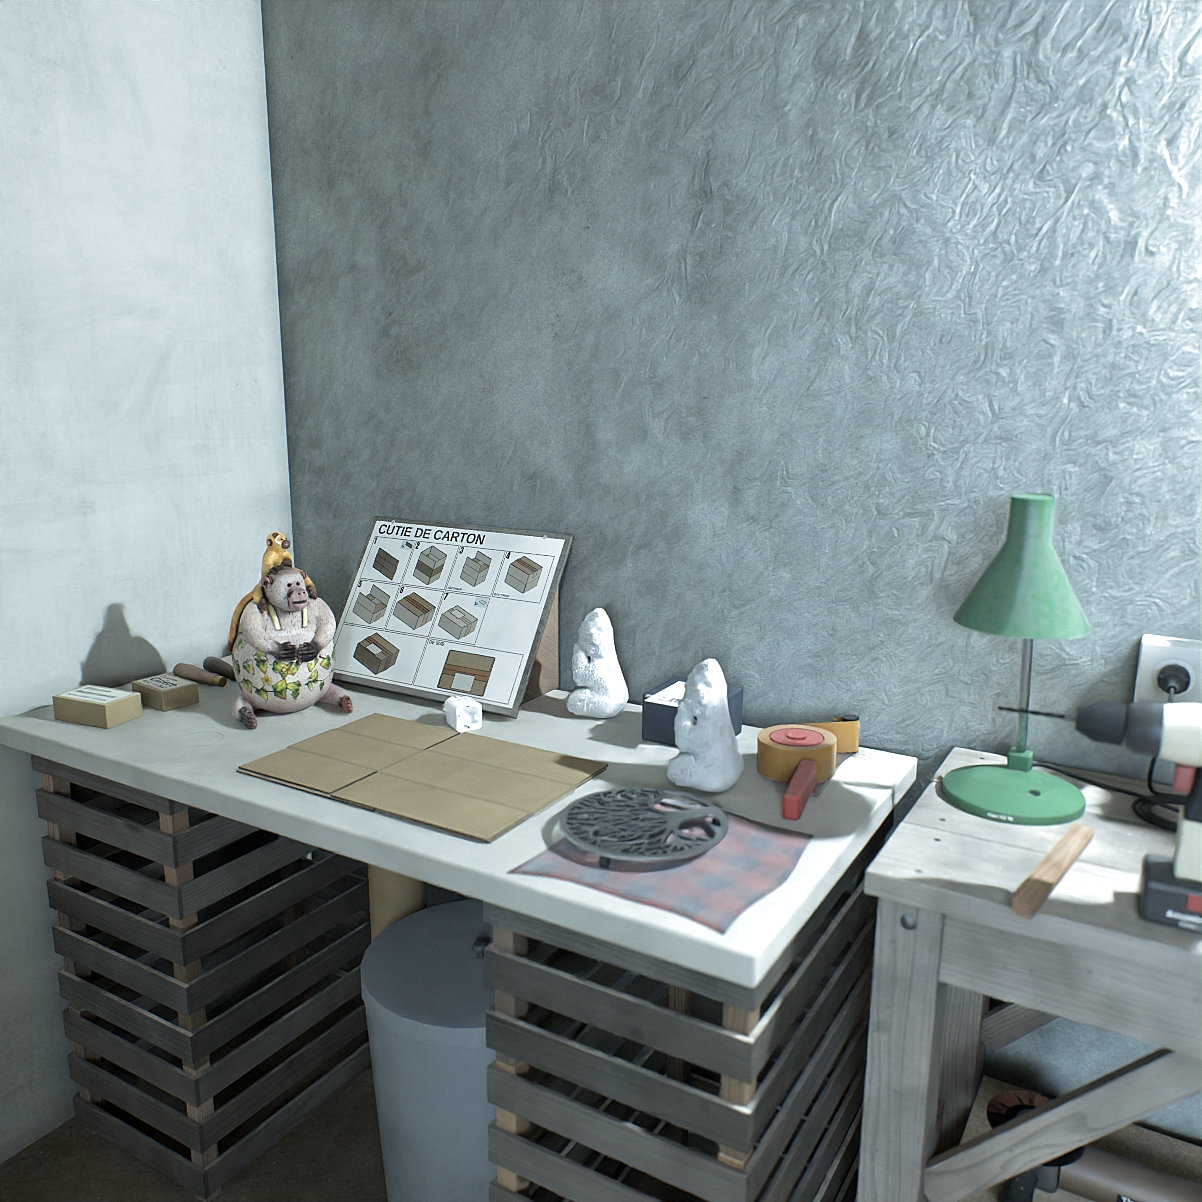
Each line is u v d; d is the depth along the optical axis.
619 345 1.681
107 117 1.703
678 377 1.638
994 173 1.352
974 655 1.481
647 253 1.625
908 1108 1.159
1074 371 1.347
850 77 1.421
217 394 1.953
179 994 1.587
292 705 1.648
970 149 1.361
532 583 1.723
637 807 1.276
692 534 1.676
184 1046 1.607
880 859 1.143
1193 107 1.229
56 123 1.632
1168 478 1.314
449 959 1.584
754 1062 1.075
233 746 1.531
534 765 1.444
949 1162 1.182
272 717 1.660
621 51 1.585
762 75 1.482
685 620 1.713
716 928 1.034
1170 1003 0.998
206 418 1.938
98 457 1.760
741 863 1.172
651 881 1.129
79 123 1.664
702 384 1.619
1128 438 1.329
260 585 1.625
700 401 1.626
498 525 1.875
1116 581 1.367
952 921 1.096
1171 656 1.313
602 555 1.772
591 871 1.151
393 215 1.867
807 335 1.519
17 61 1.570
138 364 1.804
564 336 1.731
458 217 1.795
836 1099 1.396
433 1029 1.423
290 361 2.066
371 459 2.003
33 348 1.643
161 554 1.889
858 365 1.489
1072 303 1.333
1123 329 1.309
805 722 1.636
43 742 1.566
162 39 1.771
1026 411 1.385
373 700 1.750
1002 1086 1.520
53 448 1.690
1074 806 1.251
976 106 1.348
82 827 1.641
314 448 2.076
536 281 1.739
